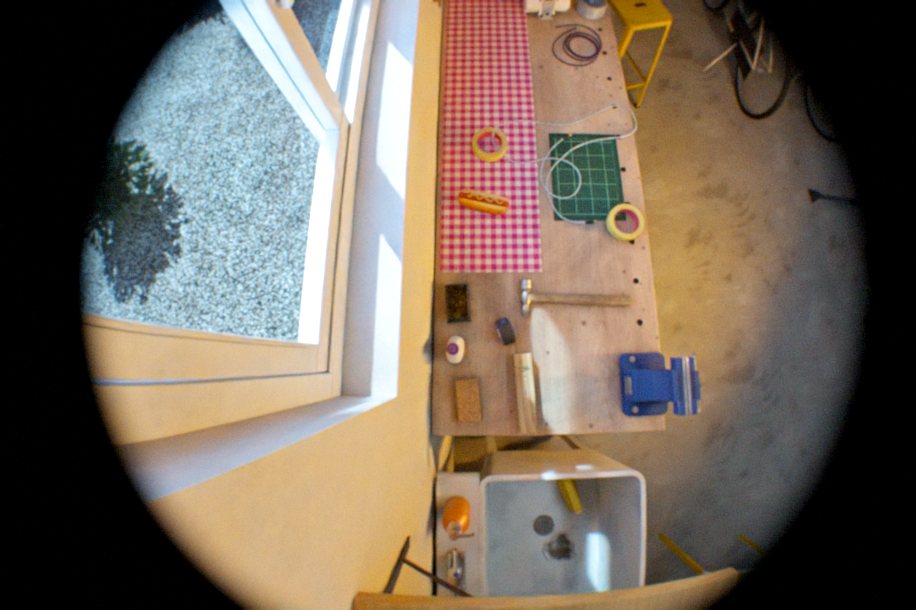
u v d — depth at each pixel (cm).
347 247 57.3
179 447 19.1
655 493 167.3
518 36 116.2
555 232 101.3
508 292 97.8
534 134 107.8
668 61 221.2
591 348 94.5
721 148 207.0
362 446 37.4
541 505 119.3
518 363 90.1
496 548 116.4
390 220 59.8
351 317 56.5
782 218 197.3
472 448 173.3
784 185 202.0
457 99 110.7
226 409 27.7
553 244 100.5
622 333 95.2
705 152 206.3
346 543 31.0
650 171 203.5
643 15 150.0
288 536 21.1
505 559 115.5
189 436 22.1
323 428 28.6
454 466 171.6
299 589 21.3
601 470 93.4
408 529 59.8
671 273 190.7
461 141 107.5
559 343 94.8
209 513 14.2
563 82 112.0
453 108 110.0
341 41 61.0
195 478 14.4
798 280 189.2
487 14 118.6
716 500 165.5
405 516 57.8
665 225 196.4
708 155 205.9
